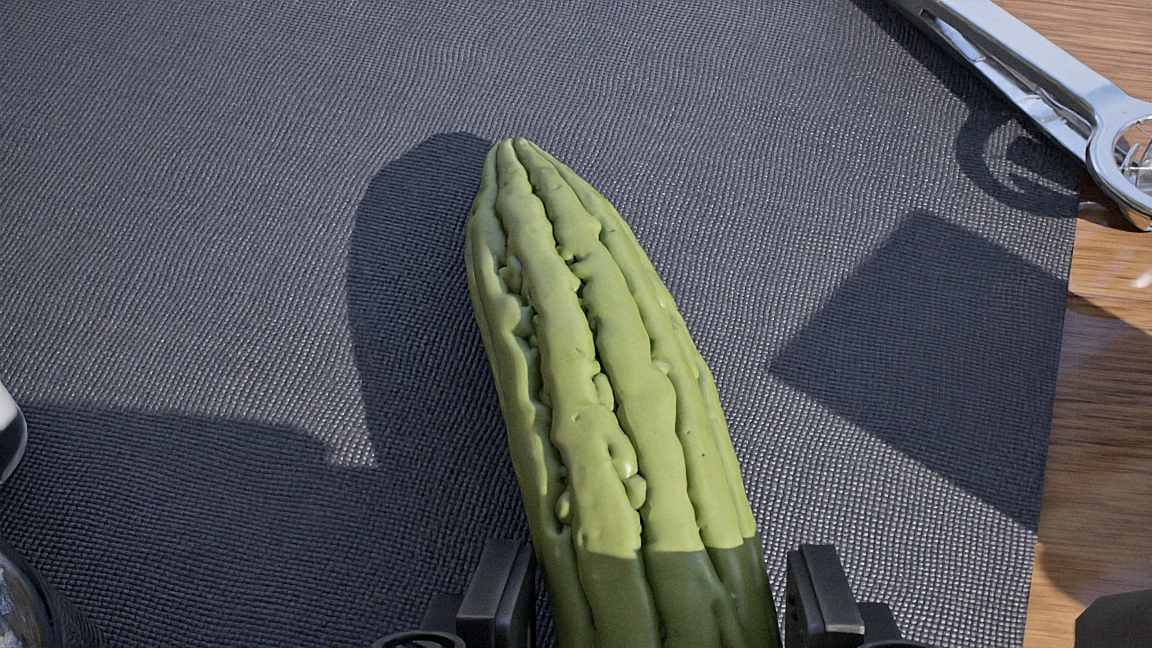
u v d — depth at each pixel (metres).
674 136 0.313
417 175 0.300
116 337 0.272
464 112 0.311
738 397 0.277
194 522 0.252
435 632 0.195
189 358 0.271
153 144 0.298
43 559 0.246
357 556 0.251
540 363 0.243
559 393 0.234
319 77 0.313
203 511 0.253
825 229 0.302
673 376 0.240
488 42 0.324
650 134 0.313
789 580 0.226
